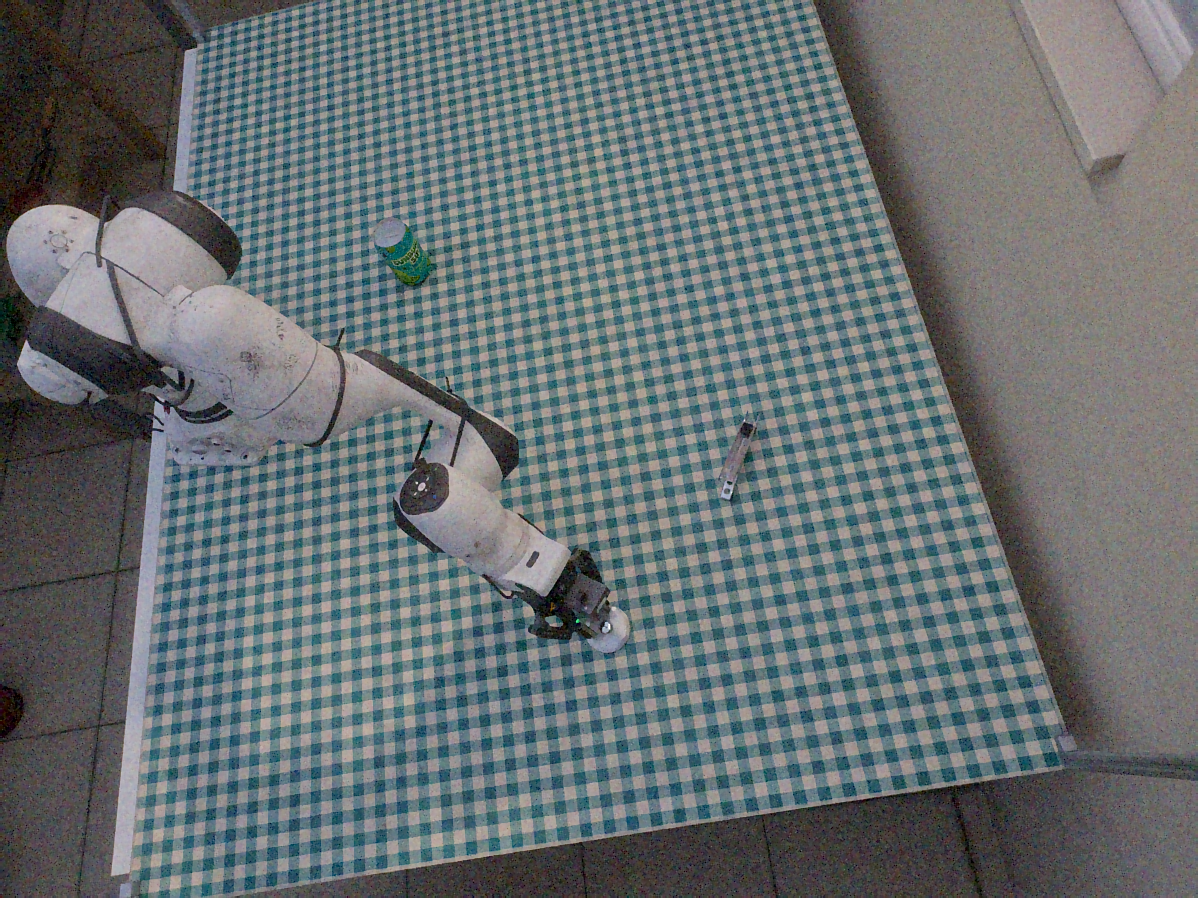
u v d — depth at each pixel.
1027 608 1.182
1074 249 0.873
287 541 1.223
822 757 0.998
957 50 1.083
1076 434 0.941
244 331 0.712
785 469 1.142
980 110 1.045
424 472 0.866
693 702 1.045
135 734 1.150
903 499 1.101
